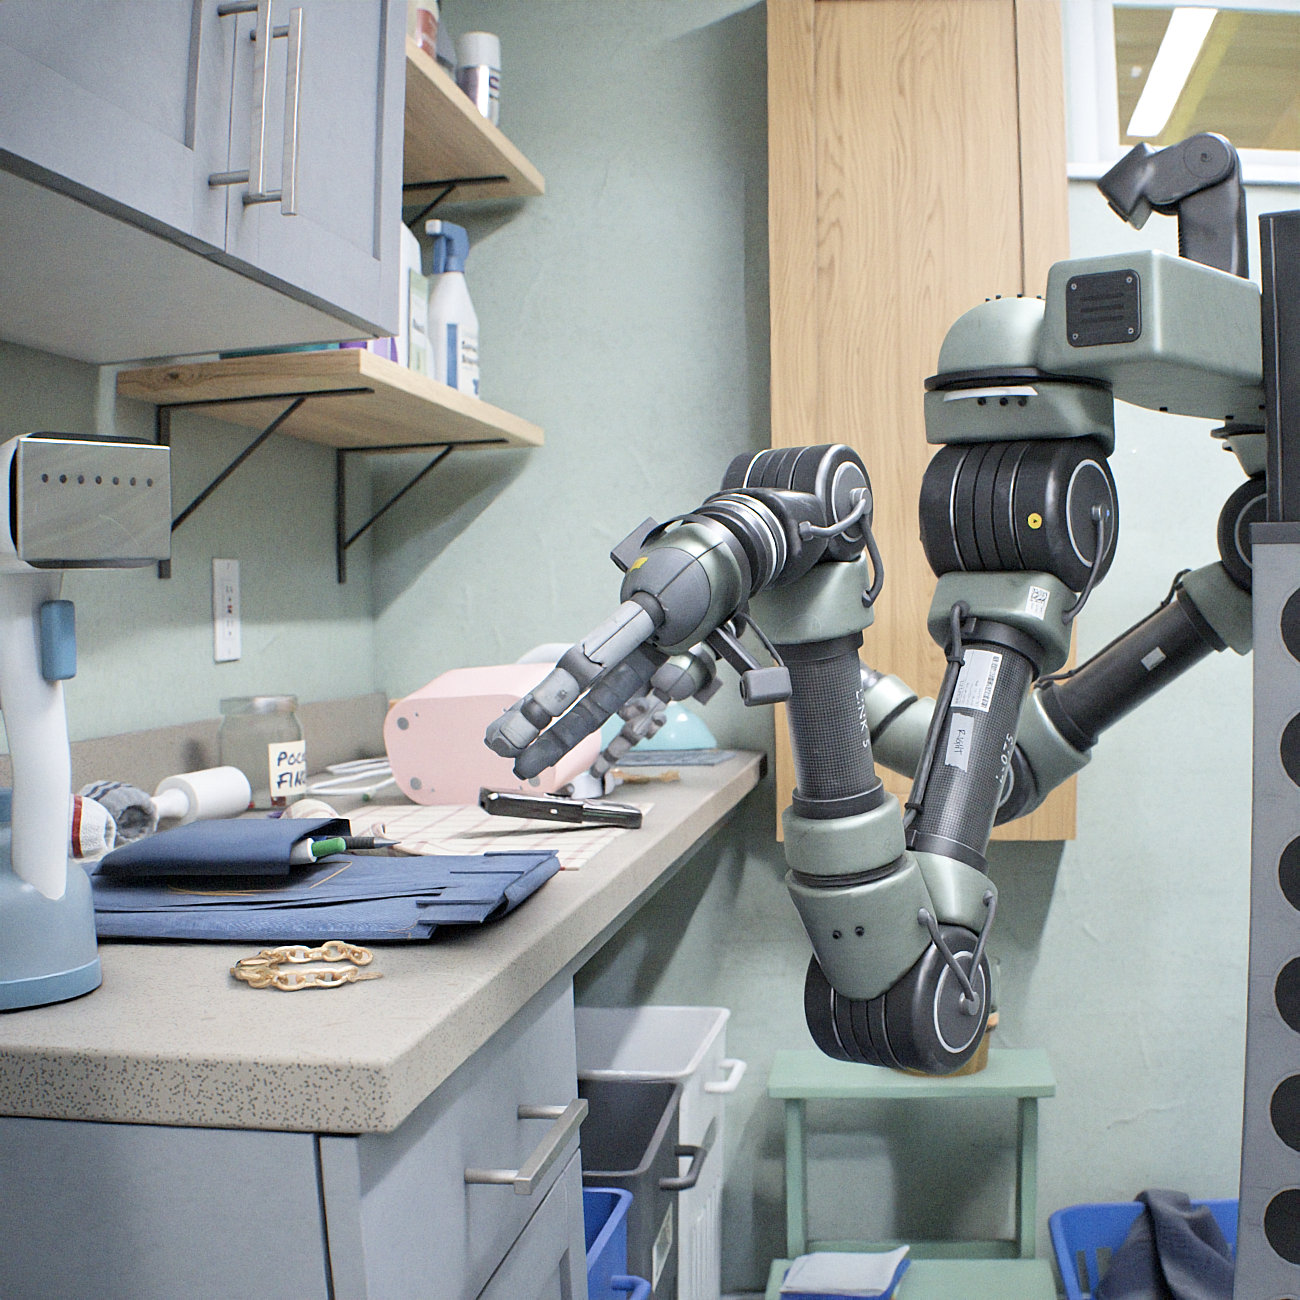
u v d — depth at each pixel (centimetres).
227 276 120.8
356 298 142.0
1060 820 228.9
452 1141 91.3
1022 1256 231.5
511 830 154.8
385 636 246.0
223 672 191.3
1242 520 159.9
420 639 245.8
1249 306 124.4
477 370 225.4
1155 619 168.5
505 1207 102.3
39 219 97.1
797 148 219.5
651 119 234.1
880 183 220.2
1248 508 159.6
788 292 222.1
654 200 235.7
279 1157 75.8
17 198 91.3
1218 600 162.5
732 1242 254.4
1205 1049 246.4
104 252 108.5
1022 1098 230.4
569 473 241.4
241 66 112.8
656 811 169.5
